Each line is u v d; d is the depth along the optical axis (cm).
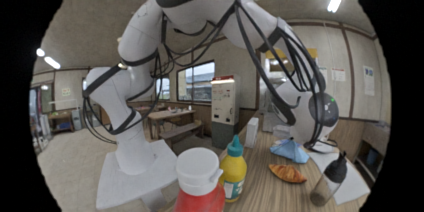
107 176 17.4
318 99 10.8
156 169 28.1
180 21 16.9
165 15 16.2
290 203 11.7
